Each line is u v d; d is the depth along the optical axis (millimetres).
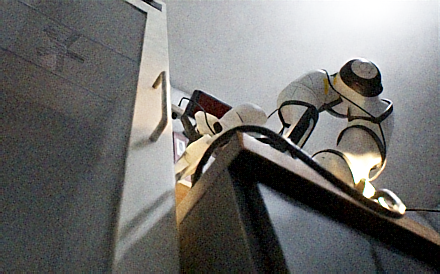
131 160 435
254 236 332
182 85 2289
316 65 2228
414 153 2497
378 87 988
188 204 457
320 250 336
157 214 380
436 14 2091
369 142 915
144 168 435
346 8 2080
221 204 386
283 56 2204
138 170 426
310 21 2112
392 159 2519
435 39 2154
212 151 463
